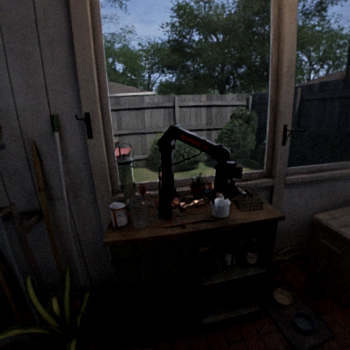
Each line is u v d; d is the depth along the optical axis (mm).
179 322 987
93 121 992
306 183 1382
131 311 903
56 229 1148
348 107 1352
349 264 1093
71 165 1058
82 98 950
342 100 2454
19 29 825
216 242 1287
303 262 1488
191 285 917
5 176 1004
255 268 1033
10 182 1019
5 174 1002
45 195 1077
